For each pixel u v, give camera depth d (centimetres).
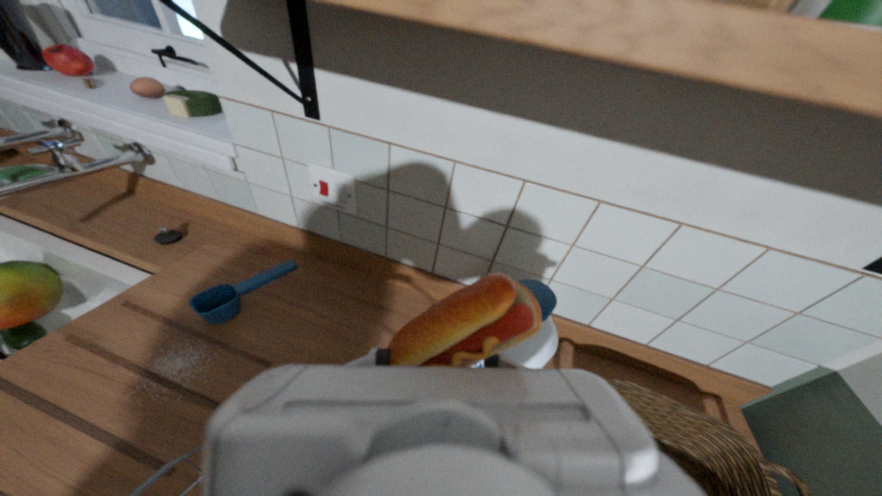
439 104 36.6
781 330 40.3
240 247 61.8
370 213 50.9
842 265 33.7
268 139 47.7
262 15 36.6
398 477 7.0
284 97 42.9
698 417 39.4
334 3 13.7
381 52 34.9
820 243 33.0
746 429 47.7
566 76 30.7
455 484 6.8
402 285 59.7
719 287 39.5
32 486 30.6
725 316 41.7
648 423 43.1
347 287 57.9
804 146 28.3
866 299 34.4
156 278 52.7
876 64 9.7
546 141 35.4
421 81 35.6
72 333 43.1
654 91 29.3
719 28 10.3
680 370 50.1
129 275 56.7
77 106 56.6
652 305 44.4
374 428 11.9
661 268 40.1
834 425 40.6
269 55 39.6
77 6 66.6
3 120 69.5
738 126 28.9
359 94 39.0
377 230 53.0
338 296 55.8
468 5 12.1
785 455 44.7
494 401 14.3
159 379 40.1
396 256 55.8
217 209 63.4
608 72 29.5
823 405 42.5
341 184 47.4
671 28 10.7
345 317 52.5
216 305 49.3
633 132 32.0
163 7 61.1
